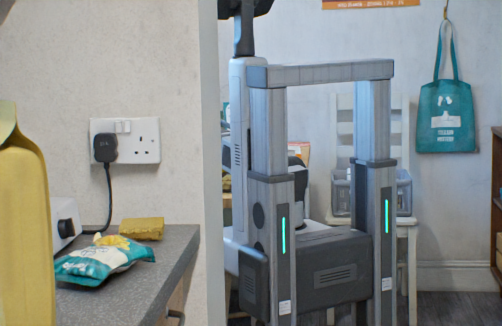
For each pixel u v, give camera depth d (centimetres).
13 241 103.8
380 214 231.3
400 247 434.6
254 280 218.5
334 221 382.6
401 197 387.2
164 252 153.2
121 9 169.2
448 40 417.8
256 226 219.3
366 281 232.6
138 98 171.4
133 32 169.6
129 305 125.1
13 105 101.8
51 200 161.9
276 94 211.3
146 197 174.2
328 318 389.7
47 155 174.9
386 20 419.1
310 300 223.3
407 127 415.8
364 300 238.3
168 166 172.8
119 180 174.2
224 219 295.3
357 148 236.5
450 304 414.5
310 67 215.4
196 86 170.0
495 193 421.5
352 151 421.1
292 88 428.1
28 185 104.3
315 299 224.1
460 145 420.4
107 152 167.6
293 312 219.6
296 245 223.4
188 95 170.4
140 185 174.0
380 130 230.0
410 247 380.9
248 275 221.3
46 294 107.9
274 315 216.5
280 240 214.7
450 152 425.4
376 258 232.3
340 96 420.1
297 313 221.6
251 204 220.8
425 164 427.4
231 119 227.7
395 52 420.9
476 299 421.0
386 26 419.5
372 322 235.9
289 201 215.1
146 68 170.4
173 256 150.4
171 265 144.9
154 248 156.1
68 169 174.9
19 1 170.8
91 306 125.3
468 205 428.4
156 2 168.3
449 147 421.0
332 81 219.3
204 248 174.6
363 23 420.3
